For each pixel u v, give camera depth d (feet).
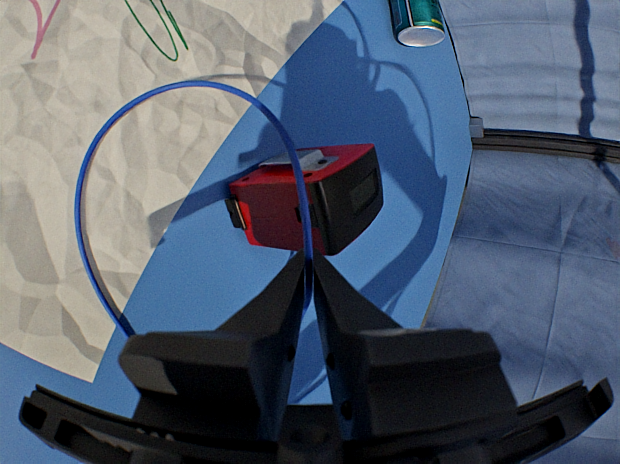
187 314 0.539
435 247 1.653
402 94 1.119
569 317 1.205
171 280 0.507
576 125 1.611
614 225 1.257
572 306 1.222
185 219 0.517
